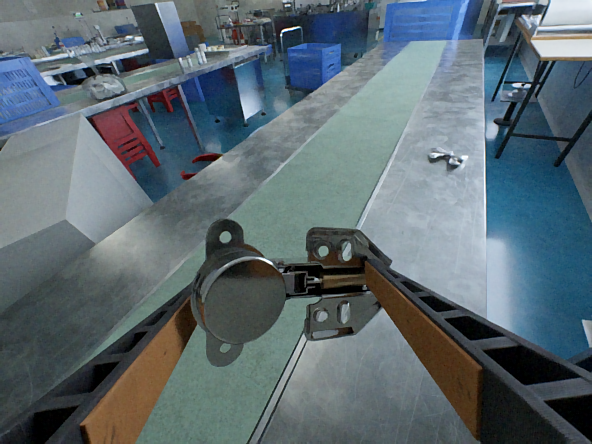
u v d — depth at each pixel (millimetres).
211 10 11441
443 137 854
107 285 511
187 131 3167
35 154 1051
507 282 1252
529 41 1865
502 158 2079
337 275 122
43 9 7605
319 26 5186
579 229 1459
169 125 3390
